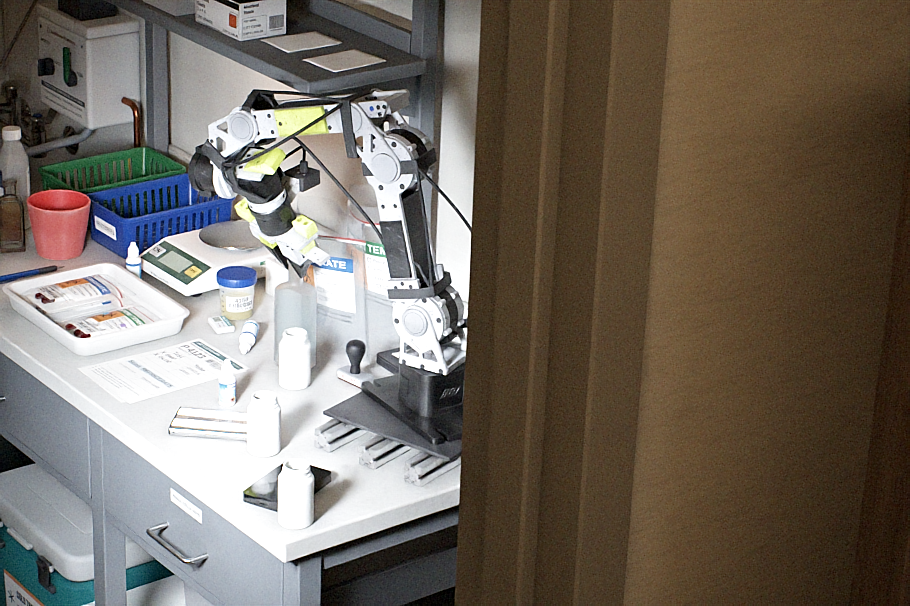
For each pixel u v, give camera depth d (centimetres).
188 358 343.3
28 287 360.8
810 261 169.7
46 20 420.7
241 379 337.3
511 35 153.3
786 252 167.6
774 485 176.3
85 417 337.7
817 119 164.6
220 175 322.4
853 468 182.1
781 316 169.8
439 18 341.3
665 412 165.1
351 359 335.4
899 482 145.3
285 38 343.6
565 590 164.8
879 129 169.5
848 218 170.8
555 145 153.7
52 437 348.7
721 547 174.8
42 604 392.2
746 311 167.0
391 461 314.2
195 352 345.5
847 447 180.7
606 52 148.1
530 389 160.5
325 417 326.4
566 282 156.8
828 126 165.7
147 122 410.0
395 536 305.9
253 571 306.0
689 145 157.0
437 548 320.3
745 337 167.9
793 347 171.9
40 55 425.3
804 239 168.4
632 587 169.6
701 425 168.2
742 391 169.9
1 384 359.8
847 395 178.3
